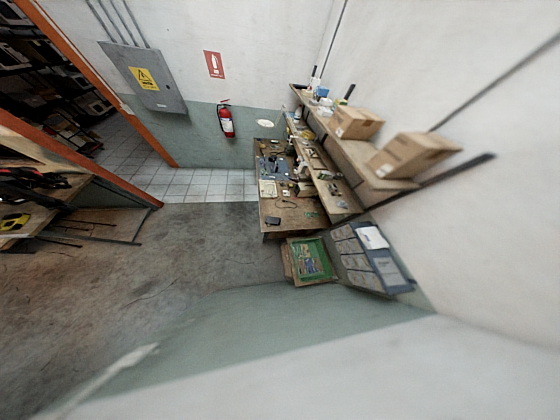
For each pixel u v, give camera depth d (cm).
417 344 37.2
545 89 30.3
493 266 38.6
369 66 73.6
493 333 38.2
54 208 85.7
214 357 40.9
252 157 243.2
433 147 36.6
